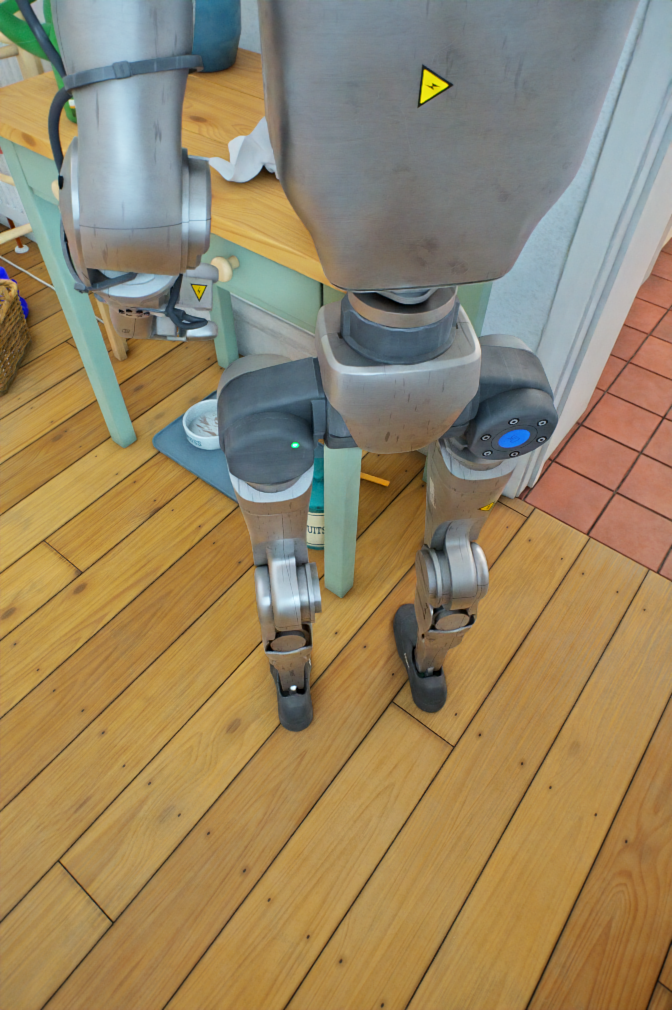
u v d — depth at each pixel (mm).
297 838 973
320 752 1053
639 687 1128
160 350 1706
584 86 341
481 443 603
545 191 387
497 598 1238
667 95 777
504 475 700
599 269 960
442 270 423
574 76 335
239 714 1092
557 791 1018
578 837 977
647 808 1003
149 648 1167
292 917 909
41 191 984
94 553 1297
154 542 1315
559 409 1230
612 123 821
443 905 920
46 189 970
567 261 974
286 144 351
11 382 1616
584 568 1283
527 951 887
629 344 1739
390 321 473
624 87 788
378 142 348
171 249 325
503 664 1153
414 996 855
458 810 999
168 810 996
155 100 287
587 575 1273
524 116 347
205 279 597
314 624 1200
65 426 1524
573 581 1264
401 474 1437
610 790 1020
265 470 591
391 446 558
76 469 1438
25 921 904
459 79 327
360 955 882
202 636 1183
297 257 685
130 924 903
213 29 954
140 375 1642
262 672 1140
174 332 657
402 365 497
